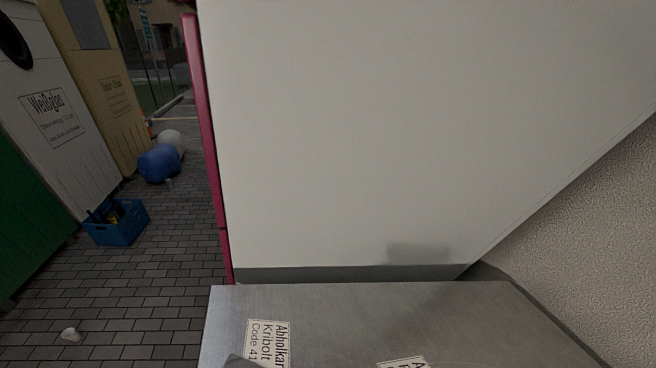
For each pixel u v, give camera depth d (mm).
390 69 215
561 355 291
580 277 317
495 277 429
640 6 183
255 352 306
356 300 363
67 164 1882
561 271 336
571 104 236
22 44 1524
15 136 1473
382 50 204
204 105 242
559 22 190
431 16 188
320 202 333
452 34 196
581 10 185
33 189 1588
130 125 2798
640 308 268
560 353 293
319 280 492
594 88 225
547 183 307
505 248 411
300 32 195
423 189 315
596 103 235
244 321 342
